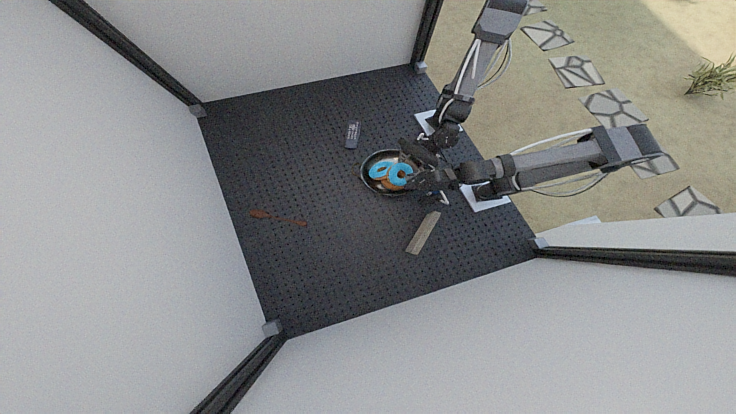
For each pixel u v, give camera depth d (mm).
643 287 404
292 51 762
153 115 612
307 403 350
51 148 344
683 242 760
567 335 335
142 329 349
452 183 498
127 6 529
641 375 239
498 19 493
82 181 364
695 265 403
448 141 586
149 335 354
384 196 800
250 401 400
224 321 517
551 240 1325
